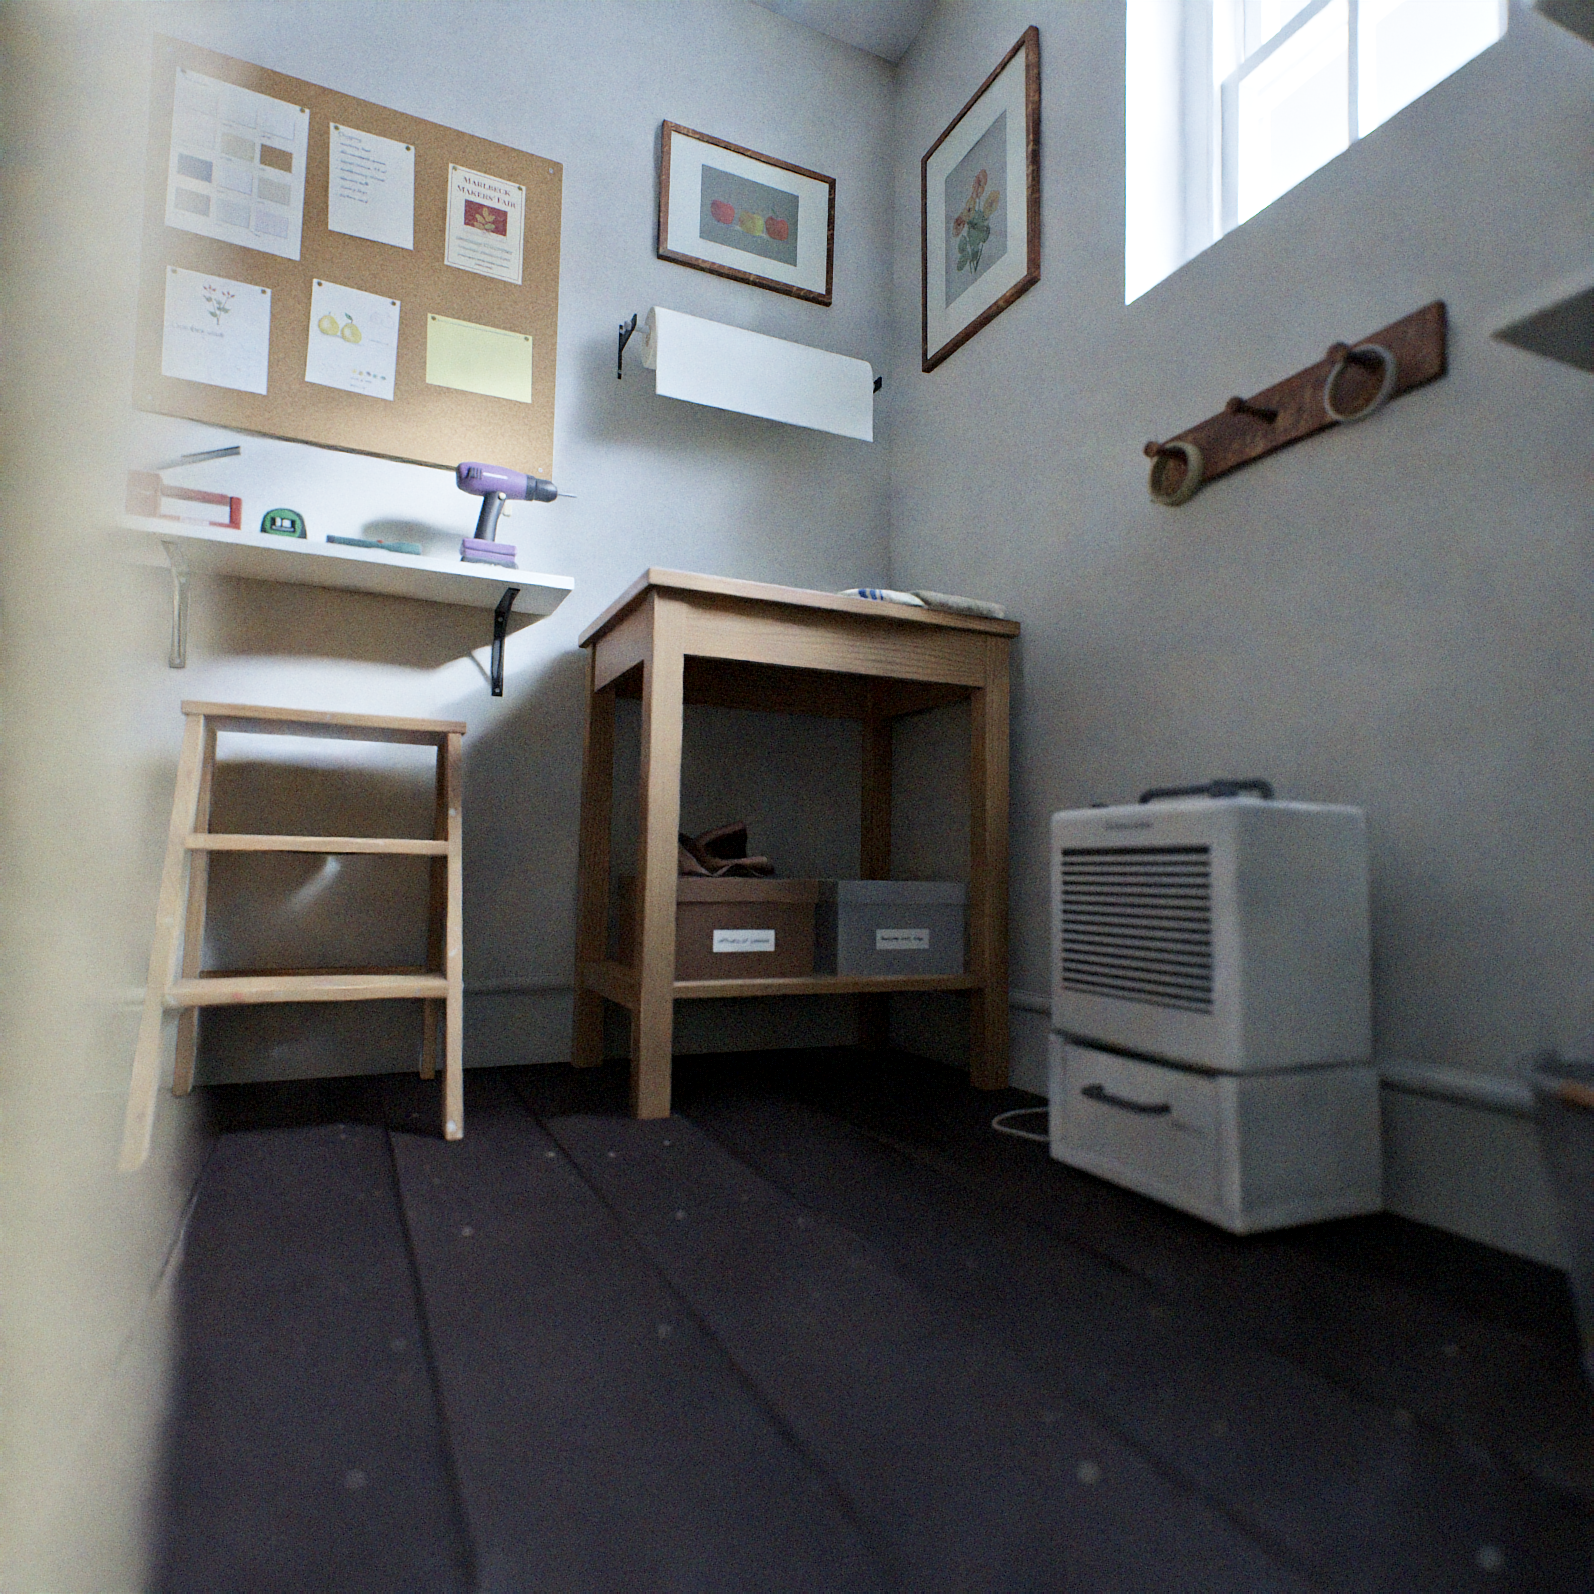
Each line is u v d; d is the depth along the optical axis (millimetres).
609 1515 602
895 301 2467
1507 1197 1082
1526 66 1150
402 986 1463
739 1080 1855
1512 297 1146
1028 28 1973
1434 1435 712
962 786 2088
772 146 2365
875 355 2445
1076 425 1818
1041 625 1878
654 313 2065
